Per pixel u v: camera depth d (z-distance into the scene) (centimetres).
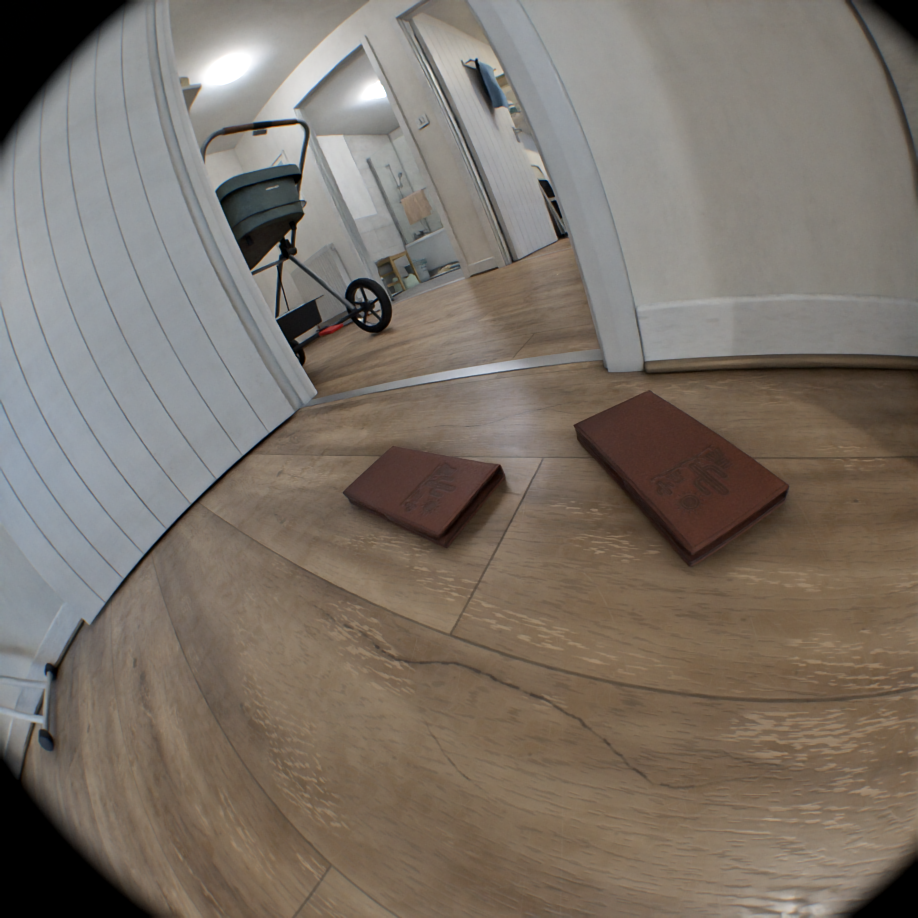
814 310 26.5
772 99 15.0
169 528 62.9
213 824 9.7
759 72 13.4
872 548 13.9
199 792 12.1
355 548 33.3
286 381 89.6
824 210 20.1
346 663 22.3
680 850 7.1
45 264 23.0
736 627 15.5
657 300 36.4
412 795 13.2
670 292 35.0
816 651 11.9
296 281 272.5
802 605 14.3
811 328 27.9
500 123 188.5
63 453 37.0
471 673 19.4
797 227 23.1
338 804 12.8
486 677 18.9
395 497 35.0
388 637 23.4
